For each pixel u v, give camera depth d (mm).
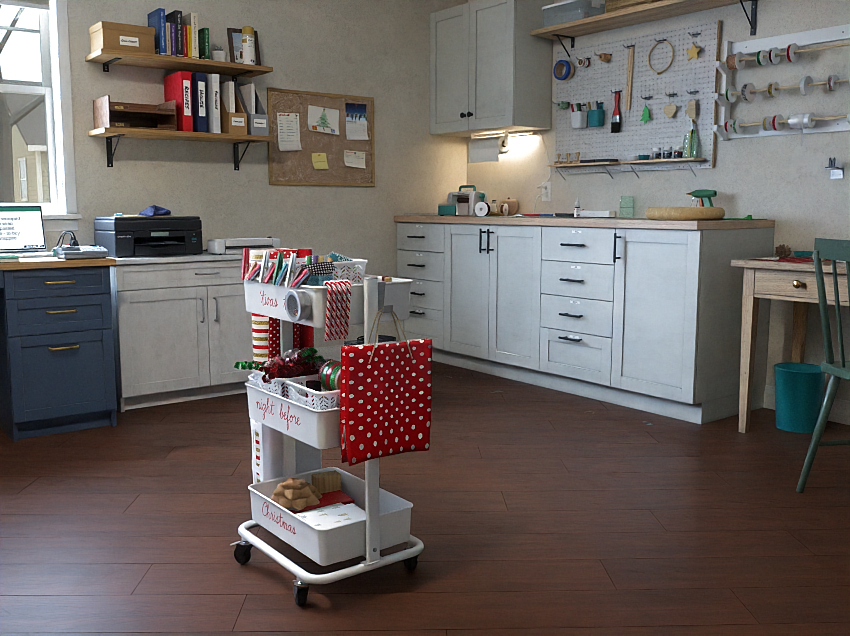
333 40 4871
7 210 3734
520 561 2257
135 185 4258
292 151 4772
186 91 4101
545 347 4305
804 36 3670
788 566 2219
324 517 2055
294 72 4740
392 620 1933
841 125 3574
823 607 1989
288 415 2039
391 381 1971
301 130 4793
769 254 3873
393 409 1984
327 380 2063
